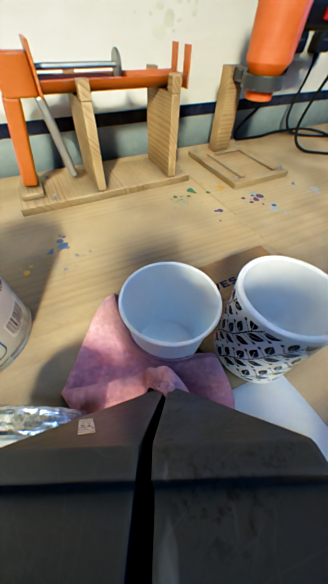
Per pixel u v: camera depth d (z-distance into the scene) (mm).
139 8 397
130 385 195
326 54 611
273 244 357
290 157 573
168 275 207
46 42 377
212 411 58
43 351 237
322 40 521
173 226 379
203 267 315
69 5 361
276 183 484
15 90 304
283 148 610
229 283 298
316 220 402
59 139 365
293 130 667
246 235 370
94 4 371
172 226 379
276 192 460
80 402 185
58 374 223
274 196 450
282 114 684
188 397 85
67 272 308
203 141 631
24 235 354
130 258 328
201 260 330
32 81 305
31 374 223
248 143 626
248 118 592
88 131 342
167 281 213
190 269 195
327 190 472
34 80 307
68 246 340
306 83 646
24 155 359
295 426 200
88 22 382
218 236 366
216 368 198
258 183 482
